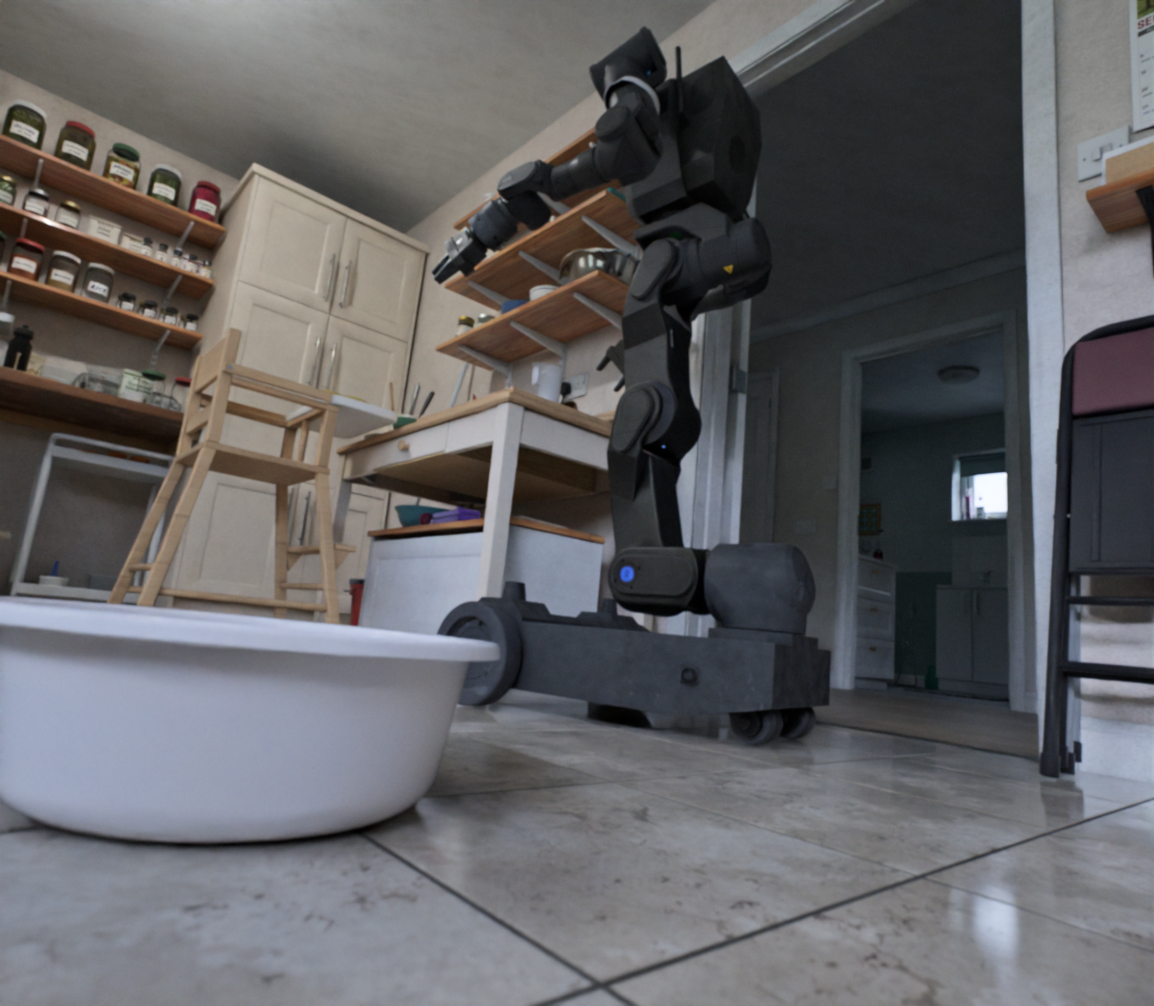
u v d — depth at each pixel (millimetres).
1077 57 1520
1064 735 1149
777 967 348
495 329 2639
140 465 2975
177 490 3161
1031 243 1504
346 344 3489
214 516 3030
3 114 3121
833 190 3390
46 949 300
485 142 3292
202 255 3617
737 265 1490
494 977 311
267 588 3148
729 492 2213
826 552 4267
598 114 2866
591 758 907
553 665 1312
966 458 6220
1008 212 3420
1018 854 619
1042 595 1365
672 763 928
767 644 1157
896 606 6380
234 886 382
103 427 3182
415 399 2662
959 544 6068
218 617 726
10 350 2743
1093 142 1454
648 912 403
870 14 2023
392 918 362
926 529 6311
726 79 1524
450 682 545
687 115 1562
